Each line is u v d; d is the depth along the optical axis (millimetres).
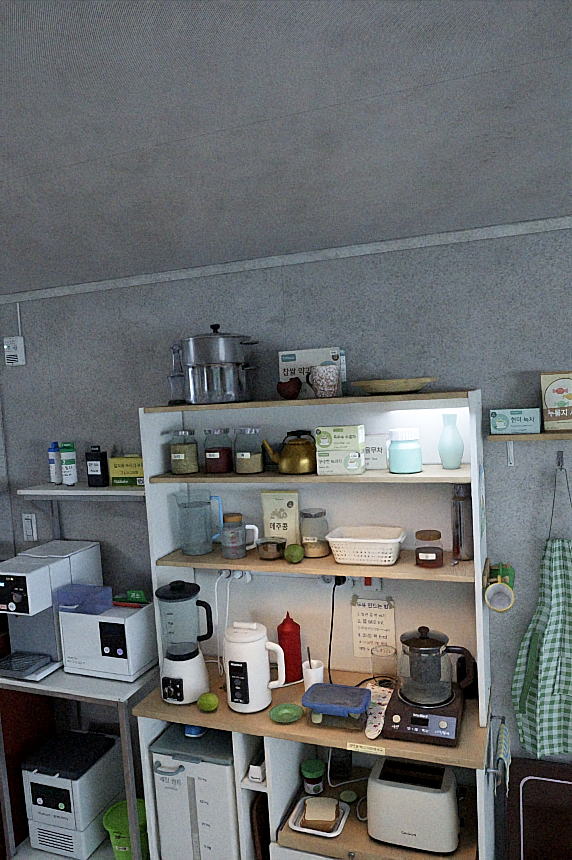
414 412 2043
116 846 2215
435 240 1983
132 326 2425
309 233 1880
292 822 1932
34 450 2656
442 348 2021
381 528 2057
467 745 1721
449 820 1763
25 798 2339
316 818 1905
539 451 1946
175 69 871
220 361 2012
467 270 1971
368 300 2091
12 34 760
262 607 2309
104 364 2488
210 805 1993
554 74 949
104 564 2582
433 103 1030
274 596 2287
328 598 2213
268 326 2226
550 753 2000
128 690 2101
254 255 2148
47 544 2534
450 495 2028
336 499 2167
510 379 1956
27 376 2631
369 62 883
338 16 766
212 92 946
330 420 2147
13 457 2701
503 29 816
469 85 971
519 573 2002
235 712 1976
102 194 1395
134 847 2106
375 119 1081
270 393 2248
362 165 1310
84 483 2521
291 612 2269
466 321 1986
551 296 1892
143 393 2436
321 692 1923
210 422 2312
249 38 804
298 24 779
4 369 2672
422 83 956
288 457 1999
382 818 1822
